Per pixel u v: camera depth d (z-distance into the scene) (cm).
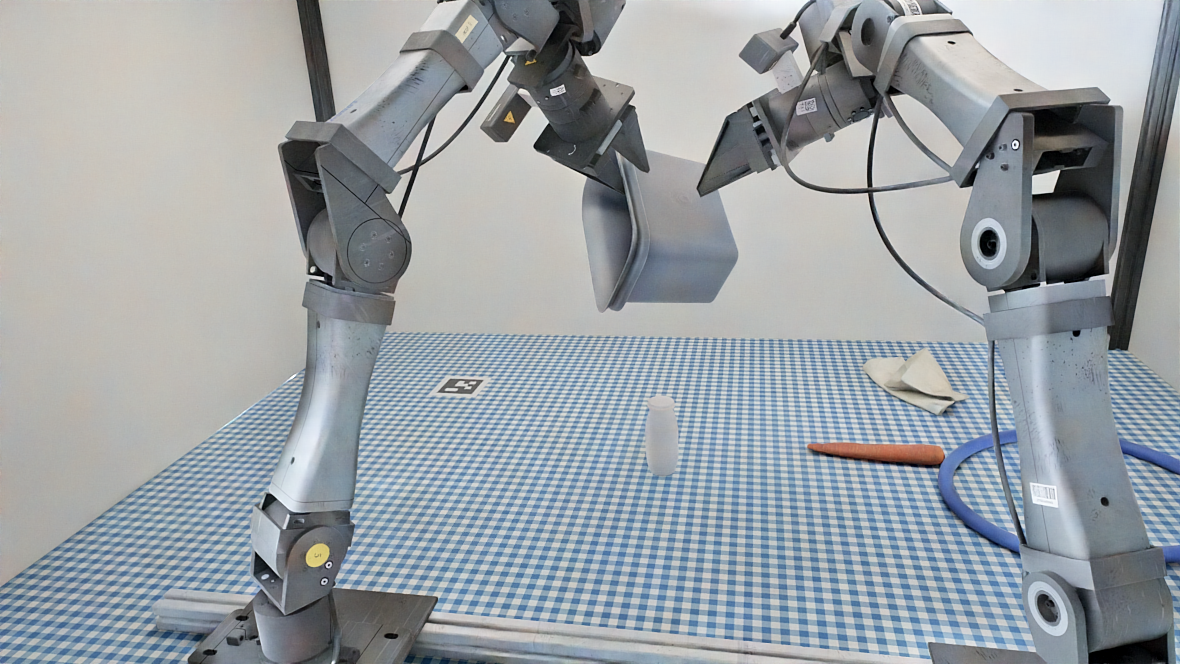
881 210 144.9
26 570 96.6
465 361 154.0
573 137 83.7
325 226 67.2
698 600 84.4
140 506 109.1
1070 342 58.0
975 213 60.6
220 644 75.2
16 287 94.8
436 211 162.0
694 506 101.5
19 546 95.9
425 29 70.8
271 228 143.7
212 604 83.4
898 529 94.7
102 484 107.7
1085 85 132.2
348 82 156.7
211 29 127.4
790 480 106.3
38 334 97.8
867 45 74.3
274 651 71.1
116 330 109.5
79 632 85.3
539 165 154.6
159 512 107.4
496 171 156.7
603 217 103.3
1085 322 57.5
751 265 152.9
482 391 139.9
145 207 114.2
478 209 160.1
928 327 150.2
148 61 114.5
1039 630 59.4
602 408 130.6
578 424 125.5
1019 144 55.5
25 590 92.8
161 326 117.7
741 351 151.3
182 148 121.3
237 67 133.8
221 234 130.4
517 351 157.7
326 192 62.9
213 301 128.8
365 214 65.4
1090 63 131.1
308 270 69.5
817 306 153.1
